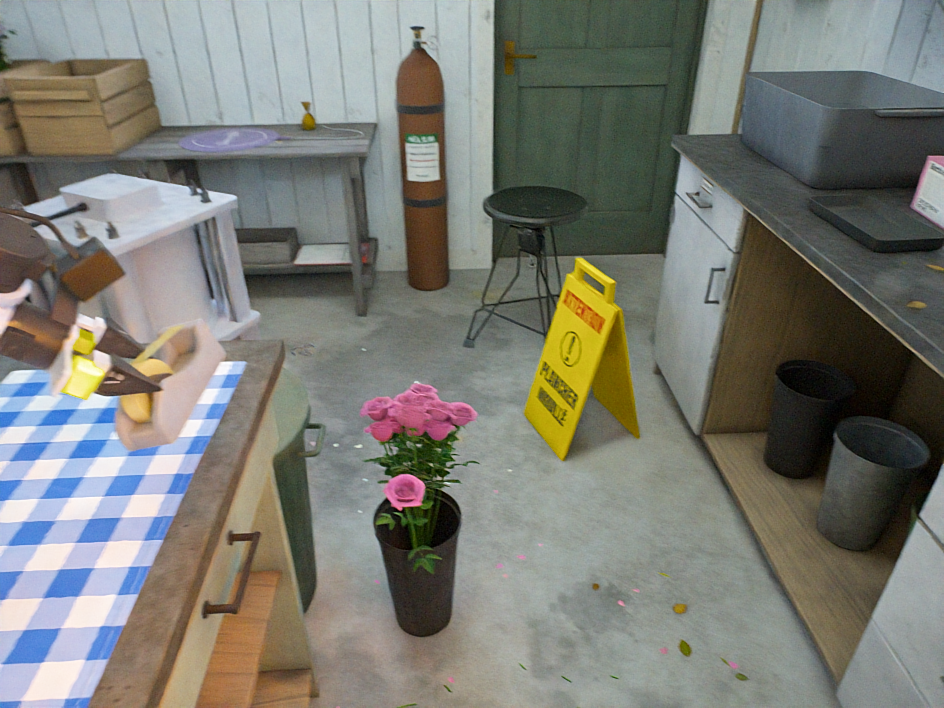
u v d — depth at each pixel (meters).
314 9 2.809
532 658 1.576
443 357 2.721
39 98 2.448
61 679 0.568
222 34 2.840
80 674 0.572
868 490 1.592
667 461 2.171
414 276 3.209
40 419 0.879
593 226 3.482
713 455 2.044
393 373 2.621
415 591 1.516
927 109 1.558
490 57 2.936
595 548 1.861
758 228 1.764
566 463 2.164
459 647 1.601
